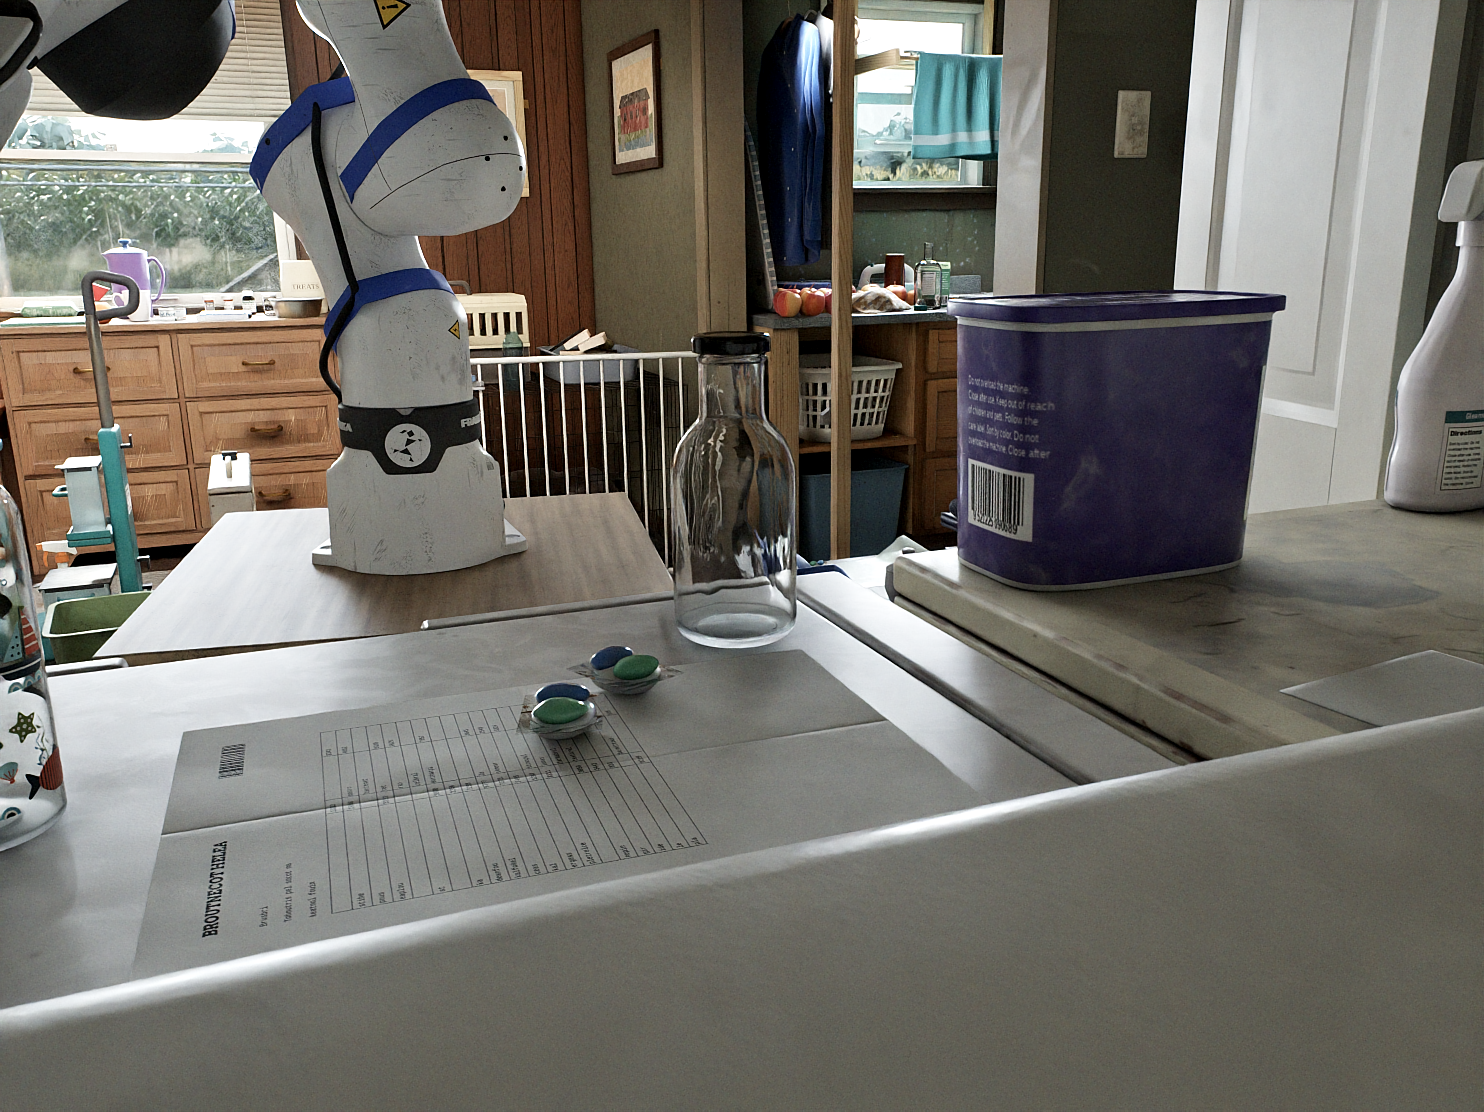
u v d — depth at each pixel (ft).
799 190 12.867
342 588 3.352
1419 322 3.793
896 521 13.899
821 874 0.402
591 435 17.622
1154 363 2.390
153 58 2.058
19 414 13.697
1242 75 4.444
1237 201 4.510
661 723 1.825
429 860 1.439
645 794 1.597
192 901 1.361
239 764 1.708
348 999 0.343
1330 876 0.411
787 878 0.399
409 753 1.734
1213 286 4.676
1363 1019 0.349
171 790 1.633
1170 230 7.685
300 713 1.888
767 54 13.395
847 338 10.221
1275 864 0.416
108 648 2.894
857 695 1.924
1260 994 0.357
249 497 10.196
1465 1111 0.320
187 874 1.418
